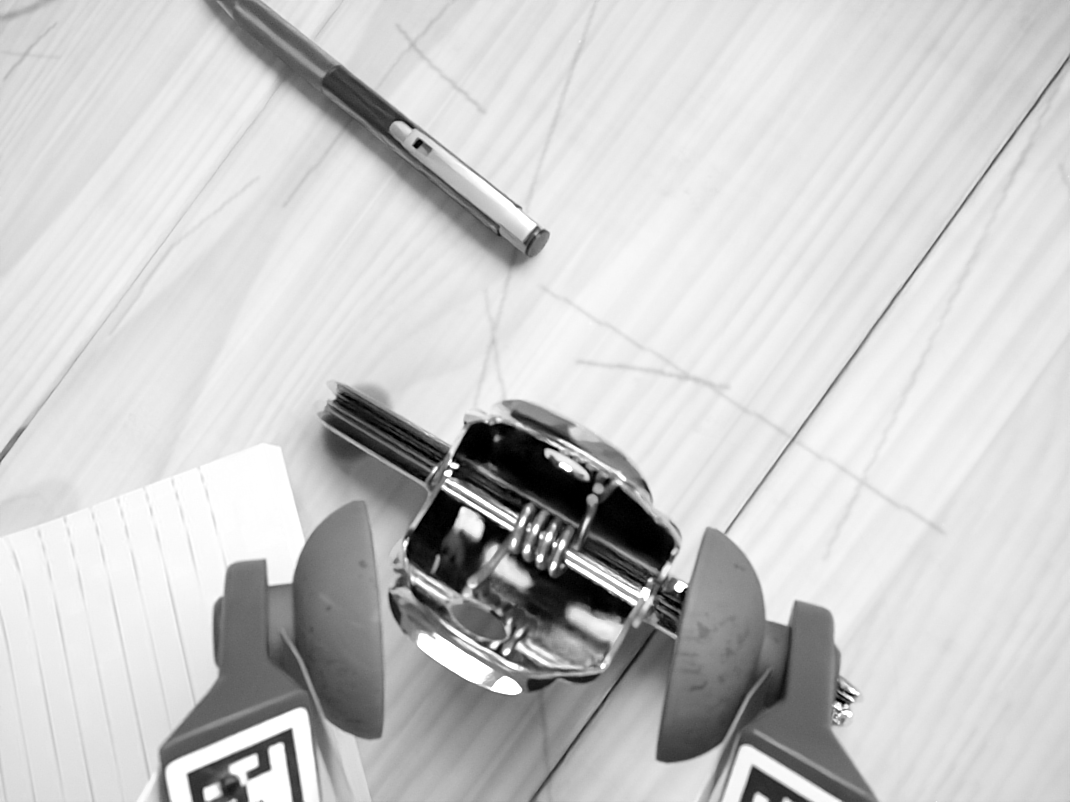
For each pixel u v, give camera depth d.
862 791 0.105
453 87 0.236
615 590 0.162
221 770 0.109
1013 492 0.193
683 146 0.221
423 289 0.228
